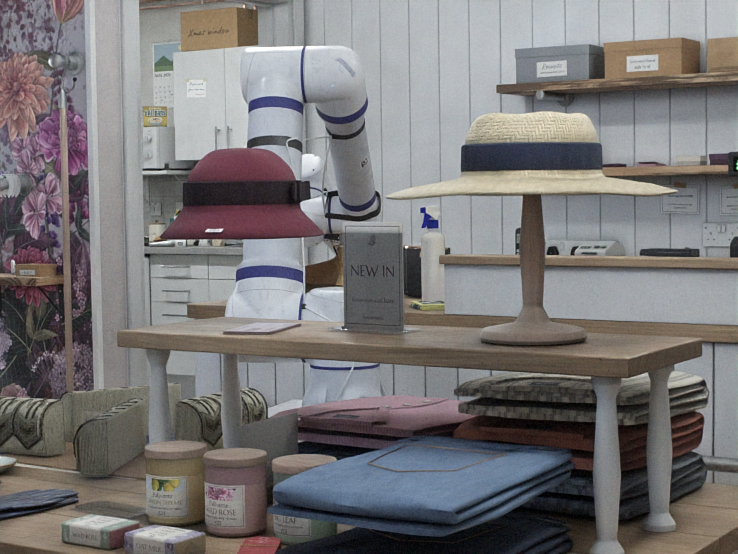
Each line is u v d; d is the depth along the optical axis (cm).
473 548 166.6
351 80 337.1
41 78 525.0
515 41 564.5
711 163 503.6
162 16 927.3
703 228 526.4
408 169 594.3
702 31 523.4
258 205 204.7
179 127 882.1
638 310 330.5
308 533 181.9
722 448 323.0
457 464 171.2
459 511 155.1
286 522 182.4
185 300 854.3
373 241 203.3
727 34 518.4
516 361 176.0
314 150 619.2
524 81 539.6
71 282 522.4
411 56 590.5
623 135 542.3
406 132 593.8
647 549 178.5
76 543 185.0
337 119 346.5
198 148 874.9
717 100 521.8
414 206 593.7
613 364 169.1
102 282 518.4
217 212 203.8
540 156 178.5
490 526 175.7
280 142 333.2
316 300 322.4
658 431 187.3
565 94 551.0
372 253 203.6
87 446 227.6
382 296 202.9
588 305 337.2
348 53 338.0
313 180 392.3
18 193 525.9
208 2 903.1
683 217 531.3
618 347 178.9
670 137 532.6
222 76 861.9
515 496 166.1
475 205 578.2
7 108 535.3
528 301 187.1
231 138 860.7
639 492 194.1
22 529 194.0
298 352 193.7
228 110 860.8
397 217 598.4
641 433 195.9
